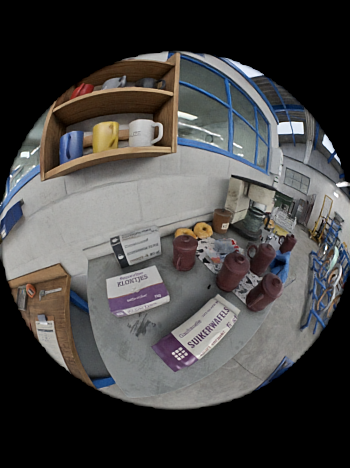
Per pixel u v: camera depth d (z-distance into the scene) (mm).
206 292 321
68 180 233
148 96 135
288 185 3351
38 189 145
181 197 549
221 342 173
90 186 301
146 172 397
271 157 944
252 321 205
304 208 2736
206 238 567
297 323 379
